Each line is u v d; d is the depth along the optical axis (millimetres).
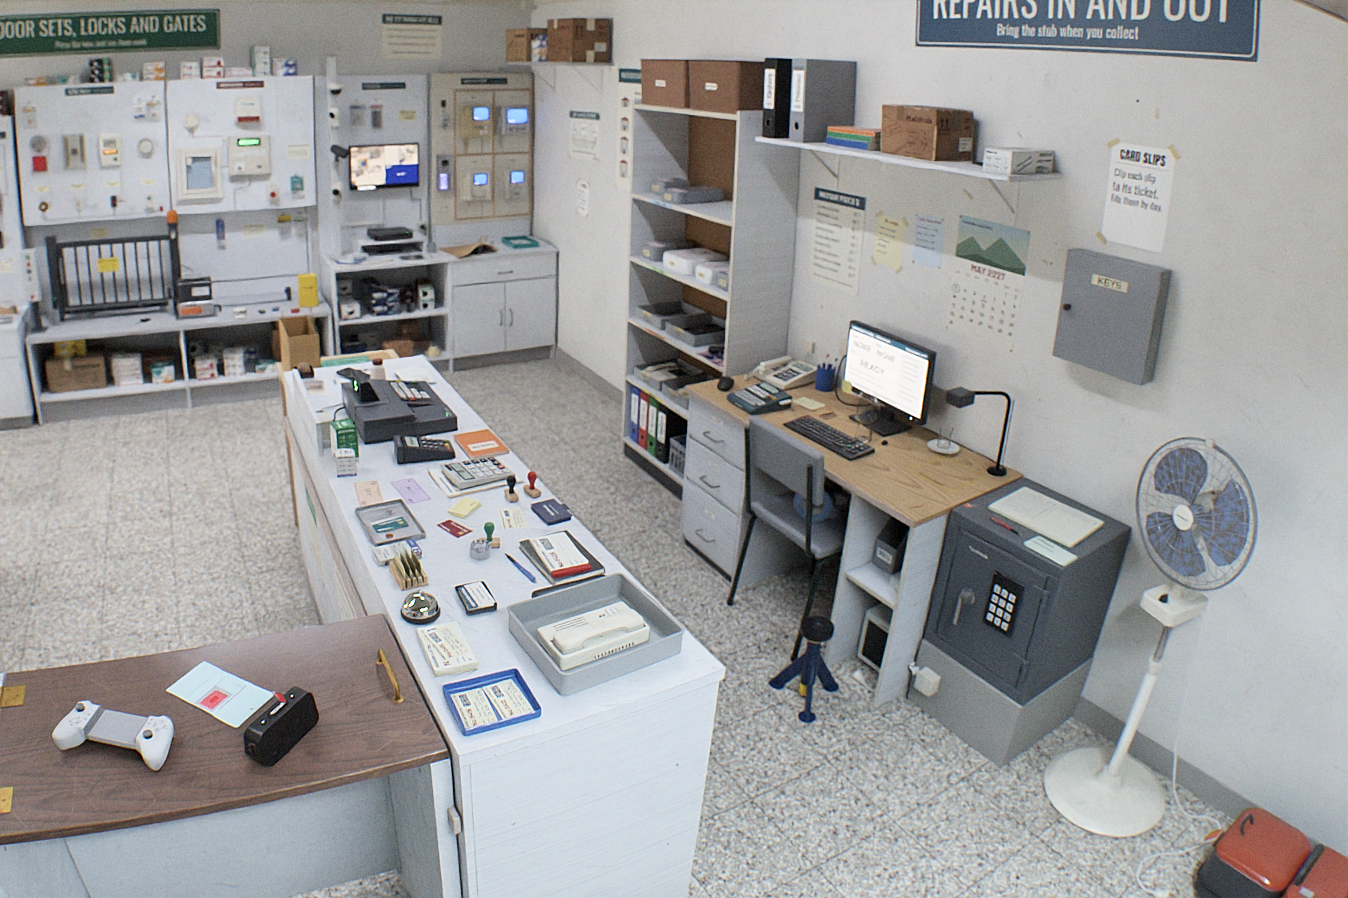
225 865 1609
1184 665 1972
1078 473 2358
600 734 1407
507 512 2111
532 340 5805
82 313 4716
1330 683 1558
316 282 5139
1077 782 1983
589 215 5335
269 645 1563
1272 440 1783
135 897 1521
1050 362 2456
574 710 1398
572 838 1440
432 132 5695
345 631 1630
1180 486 1818
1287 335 1750
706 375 4205
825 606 3066
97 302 4953
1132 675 2131
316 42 5312
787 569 3328
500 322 5674
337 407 2749
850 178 3256
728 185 3984
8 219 4509
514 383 5451
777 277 3579
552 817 1403
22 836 1005
